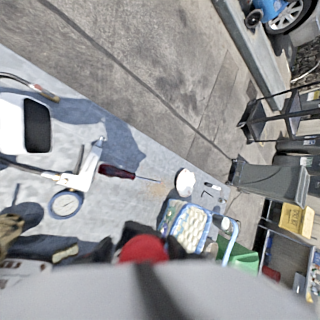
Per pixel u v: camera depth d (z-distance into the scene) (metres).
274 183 1.736
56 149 0.304
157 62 1.417
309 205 2.972
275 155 3.554
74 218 0.331
